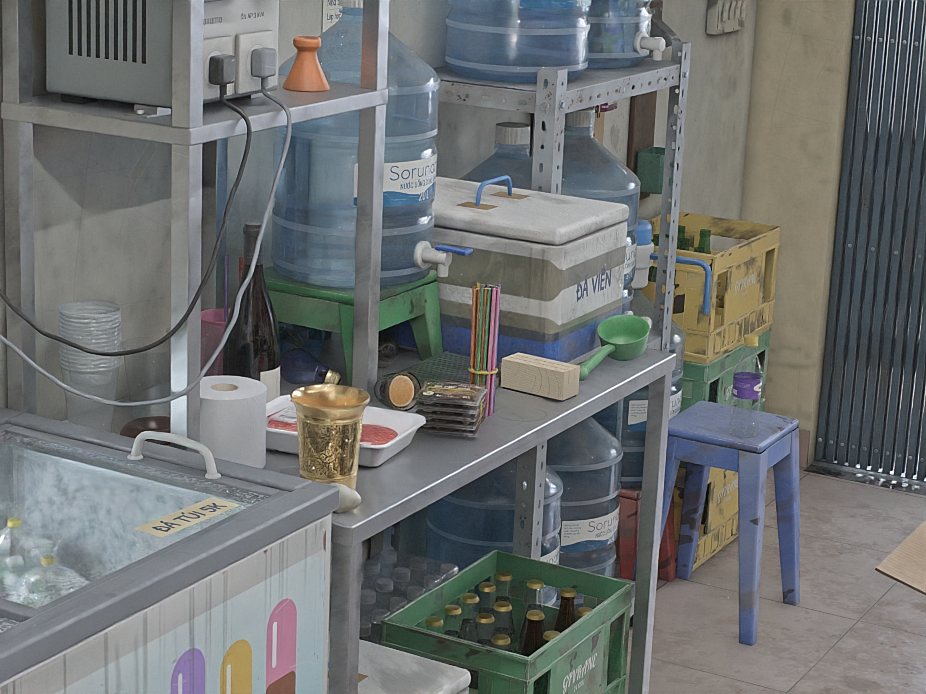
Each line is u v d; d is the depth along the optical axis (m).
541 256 3.346
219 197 3.268
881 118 5.292
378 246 3.152
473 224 3.397
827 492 5.325
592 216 3.439
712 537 4.802
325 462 2.757
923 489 5.378
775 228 4.834
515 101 3.652
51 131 2.938
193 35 2.646
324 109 2.948
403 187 3.229
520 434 3.089
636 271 4.417
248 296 3.080
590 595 3.718
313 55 3.030
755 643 4.350
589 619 3.520
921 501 5.286
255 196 3.425
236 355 3.088
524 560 3.773
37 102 2.827
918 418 5.379
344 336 3.258
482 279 3.411
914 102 5.201
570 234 3.356
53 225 2.977
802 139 5.321
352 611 2.721
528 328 3.387
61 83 2.822
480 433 3.086
